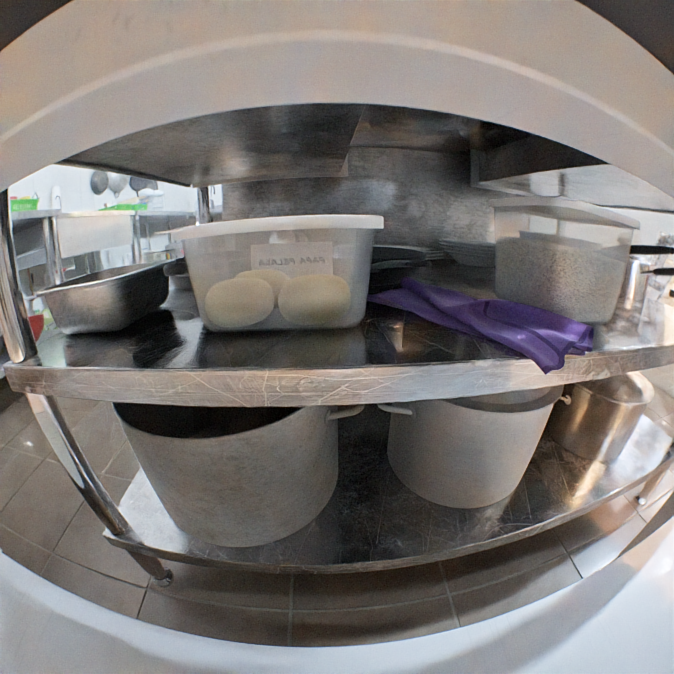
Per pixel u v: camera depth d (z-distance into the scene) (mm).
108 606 308
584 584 199
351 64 53
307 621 365
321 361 215
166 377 204
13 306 188
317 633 343
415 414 394
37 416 225
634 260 423
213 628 330
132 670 127
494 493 376
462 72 51
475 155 693
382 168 795
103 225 1619
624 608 141
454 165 791
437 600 388
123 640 157
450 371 213
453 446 360
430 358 216
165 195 3509
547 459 462
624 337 246
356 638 333
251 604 389
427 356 219
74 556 381
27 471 558
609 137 59
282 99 73
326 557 334
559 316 256
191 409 555
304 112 289
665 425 675
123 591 351
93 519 493
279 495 325
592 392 411
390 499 429
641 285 437
